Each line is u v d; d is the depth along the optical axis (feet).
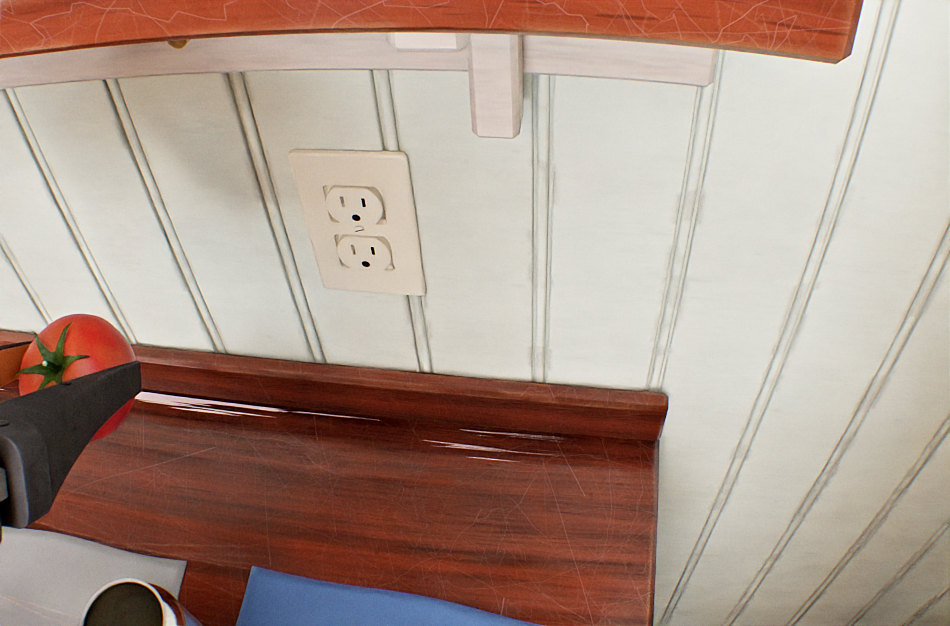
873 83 1.139
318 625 1.655
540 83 1.266
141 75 1.272
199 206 1.599
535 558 1.738
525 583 1.701
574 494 1.835
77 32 0.563
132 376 1.044
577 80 1.246
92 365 1.026
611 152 1.347
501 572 1.722
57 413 0.791
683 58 1.109
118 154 1.513
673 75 1.135
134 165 1.534
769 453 1.982
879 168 1.258
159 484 1.908
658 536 2.425
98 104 1.414
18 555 1.775
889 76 1.116
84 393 0.888
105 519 1.846
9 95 1.419
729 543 2.407
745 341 1.664
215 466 1.937
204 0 0.532
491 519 1.808
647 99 1.251
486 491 1.856
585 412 1.851
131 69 1.262
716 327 1.645
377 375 1.907
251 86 1.346
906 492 2.047
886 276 1.446
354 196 1.489
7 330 2.108
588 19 0.507
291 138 1.428
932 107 1.138
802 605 2.757
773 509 2.206
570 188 1.424
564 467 1.883
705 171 1.345
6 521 0.712
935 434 1.819
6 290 1.951
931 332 1.541
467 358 1.858
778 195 1.351
